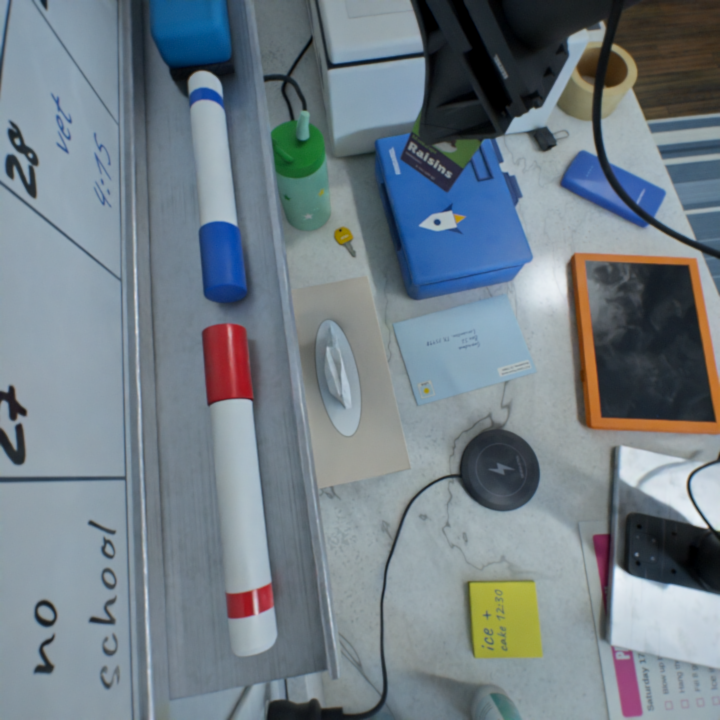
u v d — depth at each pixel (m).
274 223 0.195
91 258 0.157
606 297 0.571
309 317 0.491
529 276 0.597
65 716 0.109
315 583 0.164
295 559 0.166
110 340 0.161
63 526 0.120
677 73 1.848
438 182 0.355
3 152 0.119
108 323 0.162
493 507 0.509
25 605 0.103
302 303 0.495
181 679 0.155
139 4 0.236
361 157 0.648
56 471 0.121
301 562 0.166
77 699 0.114
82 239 0.153
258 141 0.217
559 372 0.561
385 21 0.488
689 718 0.459
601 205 0.620
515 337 0.572
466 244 0.537
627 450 0.522
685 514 0.502
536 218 0.621
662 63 1.863
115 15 0.212
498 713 0.409
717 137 1.756
